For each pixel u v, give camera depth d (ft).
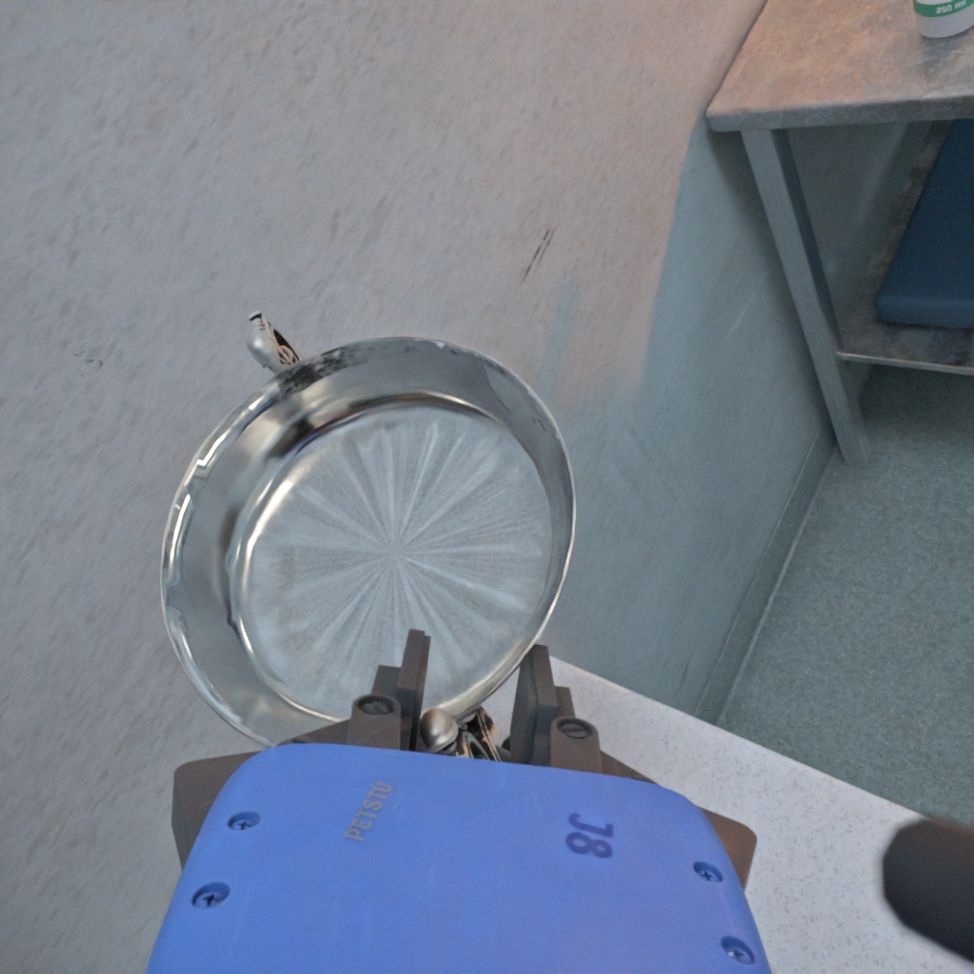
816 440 4.712
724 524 4.028
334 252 1.960
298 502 1.071
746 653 4.584
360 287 2.041
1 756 1.623
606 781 0.571
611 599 3.337
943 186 4.057
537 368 2.647
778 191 3.246
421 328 2.226
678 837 0.516
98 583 1.696
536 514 0.963
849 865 1.610
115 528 1.699
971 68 2.500
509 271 2.445
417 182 2.106
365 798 0.504
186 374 1.743
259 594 1.025
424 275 2.193
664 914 0.441
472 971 0.378
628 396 3.102
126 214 1.580
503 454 1.007
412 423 1.064
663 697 3.922
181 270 1.686
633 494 3.289
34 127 1.432
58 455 1.581
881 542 4.558
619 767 0.665
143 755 1.863
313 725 0.912
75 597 1.666
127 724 1.816
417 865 0.445
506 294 2.457
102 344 1.599
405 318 2.175
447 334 2.306
